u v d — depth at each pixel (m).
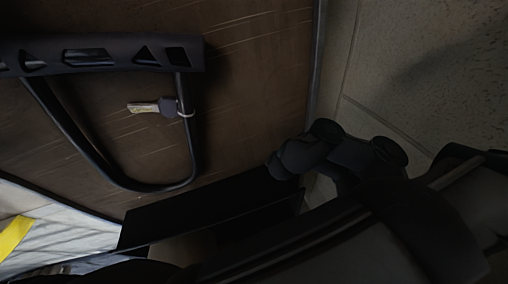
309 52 0.185
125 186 0.232
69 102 0.142
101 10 0.106
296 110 0.248
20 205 1.043
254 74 0.185
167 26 0.129
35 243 1.530
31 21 0.092
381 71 0.193
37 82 0.105
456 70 0.109
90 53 0.100
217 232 0.298
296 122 0.268
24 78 0.097
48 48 0.087
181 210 0.287
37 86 0.106
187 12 0.127
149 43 0.109
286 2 0.142
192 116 0.177
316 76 0.201
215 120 0.215
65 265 2.342
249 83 0.192
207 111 0.202
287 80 0.205
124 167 0.225
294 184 0.281
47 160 0.175
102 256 2.372
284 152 0.053
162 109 0.169
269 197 0.273
